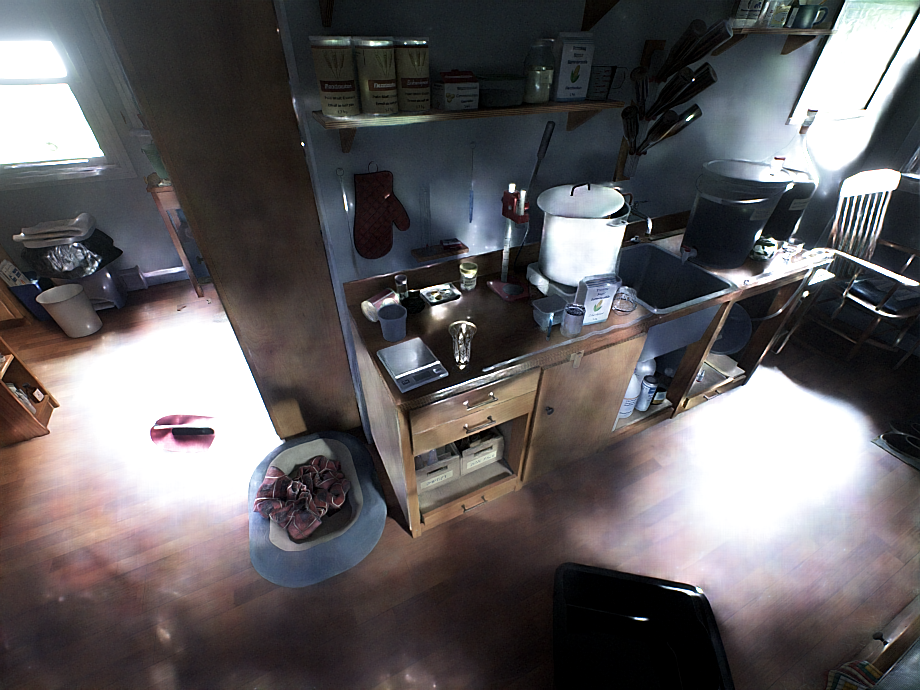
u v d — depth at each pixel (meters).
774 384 2.519
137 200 3.028
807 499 1.901
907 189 2.593
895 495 1.923
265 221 1.424
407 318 1.525
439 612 1.515
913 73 2.418
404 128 1.322
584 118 1.486
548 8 1.311
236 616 1.496
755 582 1.611
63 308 2.656
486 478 1.825
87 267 2.822
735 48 1.733
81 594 1.547
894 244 2.610
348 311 1.606
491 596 1.559
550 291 1.608
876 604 1.554
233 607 1.519
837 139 2.453
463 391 1.305
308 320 1.716
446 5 1.183
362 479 1.772
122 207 3.012
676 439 2.170
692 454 2.095
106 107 2.680
